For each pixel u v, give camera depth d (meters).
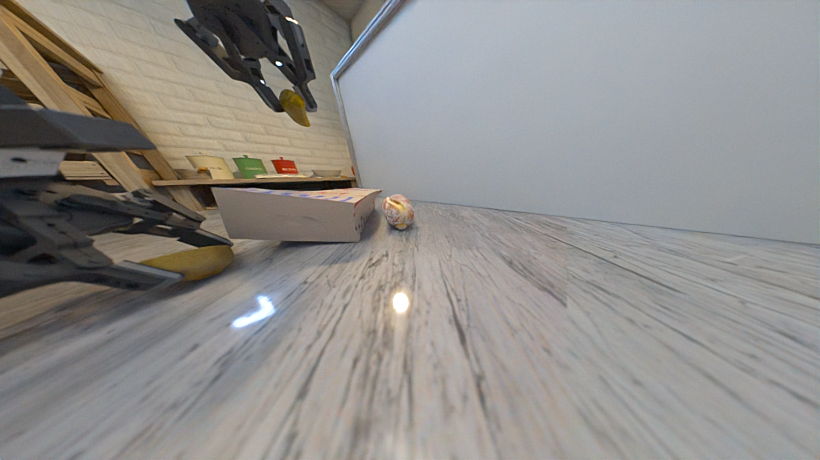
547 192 0.360
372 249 0.216
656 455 0.054
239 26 0.167
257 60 0.210
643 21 0.216
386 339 0.095
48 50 0.440
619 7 0.224
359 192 0.304
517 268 0.164
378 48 0.507
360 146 0.790
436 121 0.472
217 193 0.177
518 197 0.403
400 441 0.058
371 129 0.684
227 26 0.171
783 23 0.169
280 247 0.229
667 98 0.226
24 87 0.445
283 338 0.097
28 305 0.129
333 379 0.077
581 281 0.142
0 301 0.135
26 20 0.416
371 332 0.100
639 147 0.257
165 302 0.129
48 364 0.086
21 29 0.382
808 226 0.198
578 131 0.294
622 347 0.087
